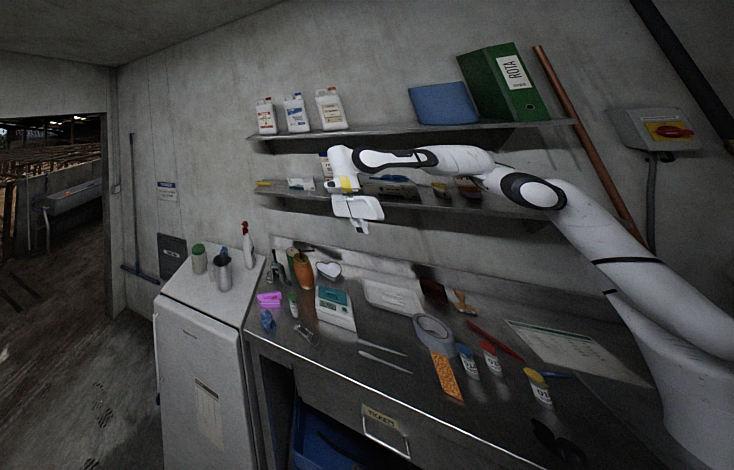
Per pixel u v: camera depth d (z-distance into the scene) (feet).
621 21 2.646
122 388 4.705
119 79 8.415
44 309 7.165
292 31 4.875
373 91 3.932
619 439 1.694
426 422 1.954
